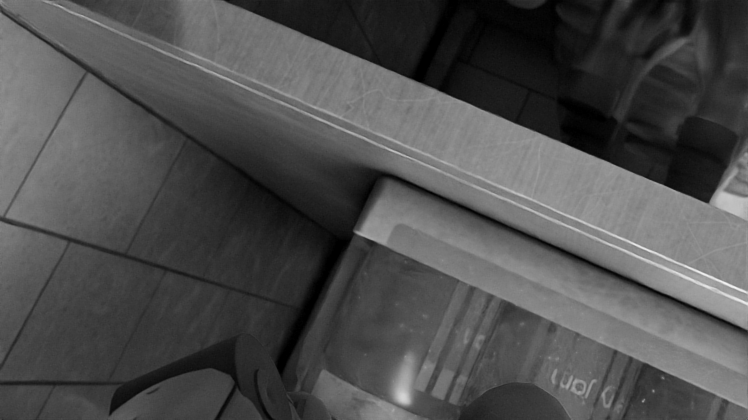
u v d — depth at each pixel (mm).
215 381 179
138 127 791
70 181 726
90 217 774
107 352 895
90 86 704
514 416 236
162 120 825
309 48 446
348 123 438
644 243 418
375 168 539
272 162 770
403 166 486
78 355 843
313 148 573
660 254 417
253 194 1091
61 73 664
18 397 775
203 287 1056
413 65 1532
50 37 638
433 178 481
